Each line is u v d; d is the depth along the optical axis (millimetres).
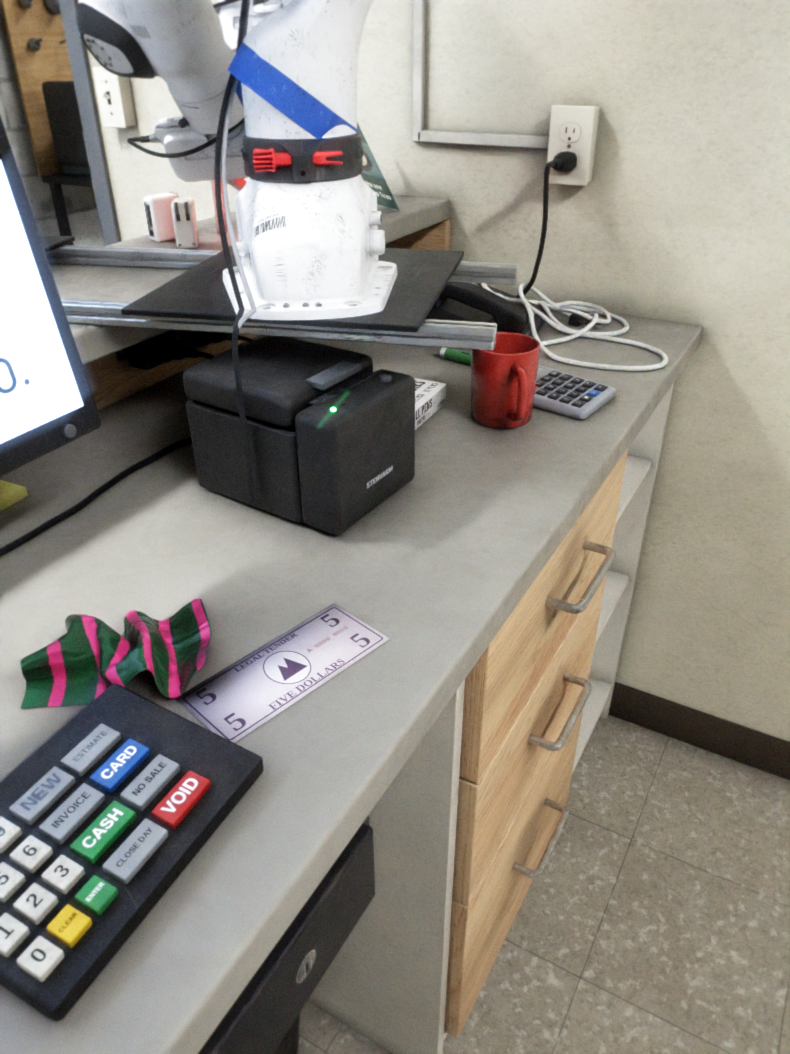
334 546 734
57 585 686
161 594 673
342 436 690
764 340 1241
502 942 1211
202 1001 388
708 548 1462
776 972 1279
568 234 1318
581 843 1495
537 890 1413
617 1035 1202
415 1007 1069
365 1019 1173
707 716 1640
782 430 1293
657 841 1496
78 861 432
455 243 1428
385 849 911
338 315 716
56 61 3612
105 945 396
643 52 1136
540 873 1093
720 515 1419
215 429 764
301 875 450
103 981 395
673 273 1263
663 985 1266
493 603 658
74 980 381
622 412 986
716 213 1189
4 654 609
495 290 1299
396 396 747
